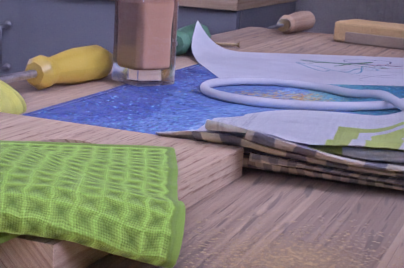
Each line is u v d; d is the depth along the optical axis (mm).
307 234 407
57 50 2114
